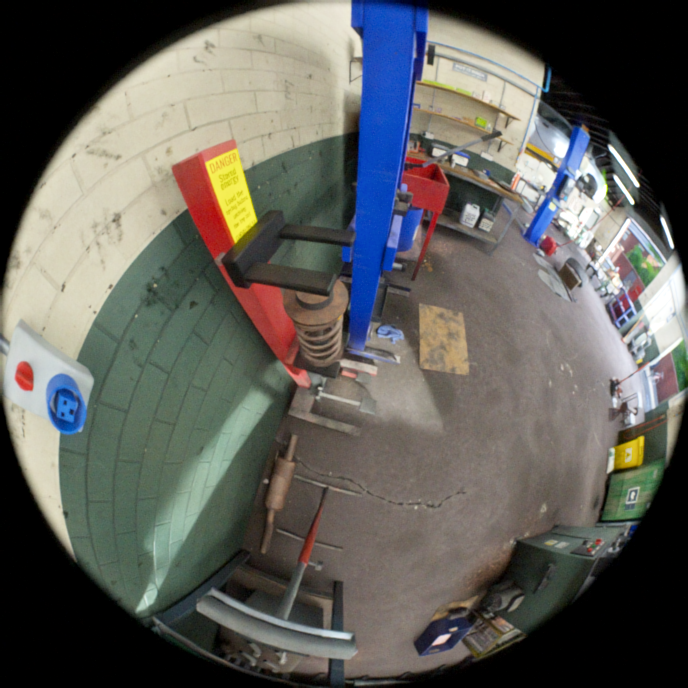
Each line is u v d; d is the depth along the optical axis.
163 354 0.300
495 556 0.578
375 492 0.942
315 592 0.483
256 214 0.457
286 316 0.585
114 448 0.163
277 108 0.270
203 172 0.156
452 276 1.709
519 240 2.320
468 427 1.098
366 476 0.988
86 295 0.109
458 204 1.994
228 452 0.600
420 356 1.325
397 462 1.023
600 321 1.645
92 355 0.135
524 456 0.948
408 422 1.132
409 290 1.567
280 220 0.333
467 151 1.296
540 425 1.040
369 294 0.796
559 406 1.088
